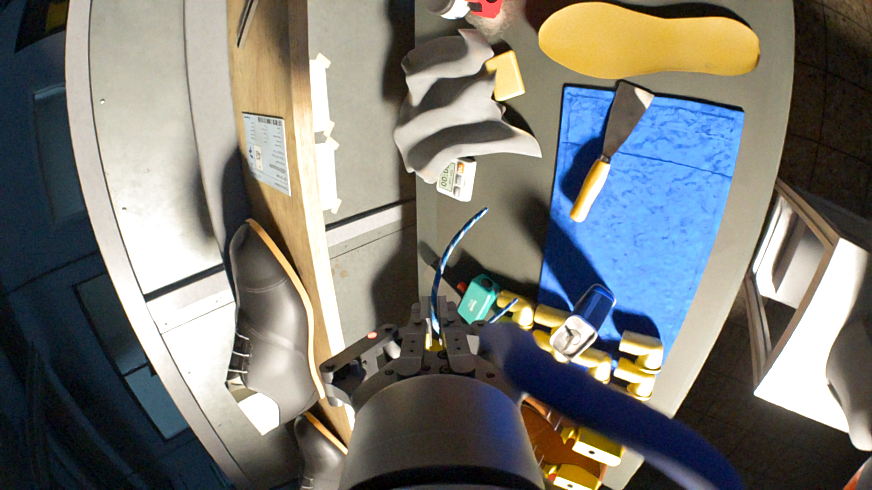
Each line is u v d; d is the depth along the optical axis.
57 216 3.600
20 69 0.983
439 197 0.679
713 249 0.391
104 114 0.350
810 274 0.686
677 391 0.482
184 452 2.954
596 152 0.454
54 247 1.683
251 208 0.402
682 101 0.356
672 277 0.437
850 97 0.559
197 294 0.541
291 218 0.330
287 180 0.308
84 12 0.247
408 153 0.685
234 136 0.365
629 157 0.426
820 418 0.428
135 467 2.446
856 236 0.594
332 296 0.360
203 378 0.597
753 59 0.278
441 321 0.224
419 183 0.700
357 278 0.882
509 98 0.513
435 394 0.115
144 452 2.543
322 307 0.354
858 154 0.602
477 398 0.117
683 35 0.319
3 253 1.250
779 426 1.005
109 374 2.213
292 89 0.258
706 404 1.238
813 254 0.669
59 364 1.781
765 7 0.242
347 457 0.108
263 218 0.383
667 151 0.390
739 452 1.160
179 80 0.429
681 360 0.465
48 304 1.681
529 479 0.091
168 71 0.409
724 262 0.386
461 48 0.523
